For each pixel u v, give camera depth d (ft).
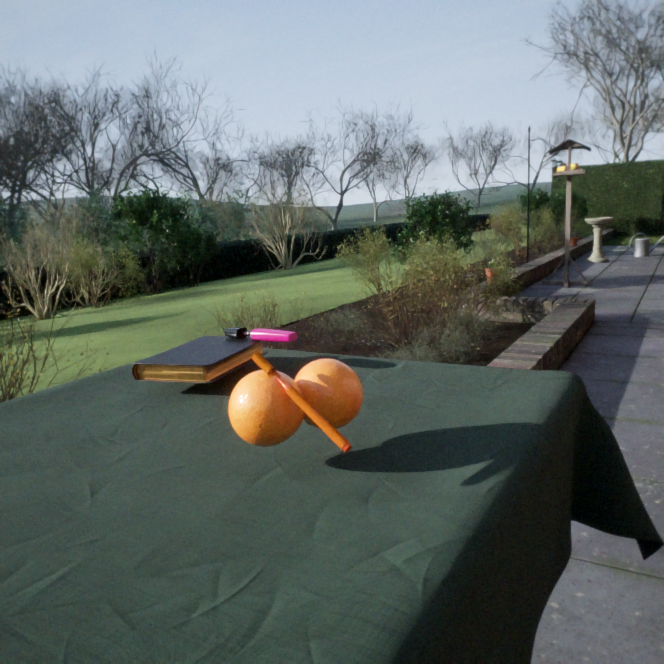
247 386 1.838
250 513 1.657
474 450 1.981
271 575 1.368
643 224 46.252
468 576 1.359
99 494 1.820
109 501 1.771
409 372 2.958
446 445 2.050
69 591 1.348
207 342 3.166
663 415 8.855
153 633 1.197
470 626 1.377
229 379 3.017
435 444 2.065
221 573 1.386
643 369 11.239
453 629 1.252
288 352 3.454
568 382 2.627
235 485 1.833
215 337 3.292
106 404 2.711
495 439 2.052
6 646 1.182
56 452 2.173
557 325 12.654
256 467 1.955
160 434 2.299
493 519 1.562
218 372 2.789
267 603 1.270
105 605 1.293
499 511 1.602
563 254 28.782
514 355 10.406
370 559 1.402
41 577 1.407
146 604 1.289
